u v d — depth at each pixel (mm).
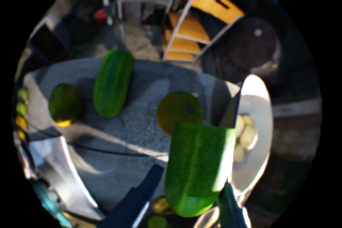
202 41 752
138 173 151
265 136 181
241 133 162
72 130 121
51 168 65
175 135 65
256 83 155
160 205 136
